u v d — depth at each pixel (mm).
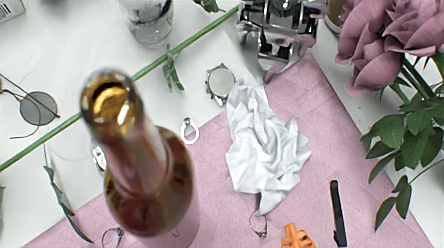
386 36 370
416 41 317
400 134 334
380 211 416
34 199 415
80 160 430
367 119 457
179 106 453
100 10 489
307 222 417
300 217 418
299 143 434
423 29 308
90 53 470
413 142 334
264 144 419
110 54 471
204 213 416
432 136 370
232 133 438
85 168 427
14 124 440
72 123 411
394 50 329
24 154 396
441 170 441
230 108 448
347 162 439
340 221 413
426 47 319
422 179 437
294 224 416
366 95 466
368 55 366
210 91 453
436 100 357
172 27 486
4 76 457
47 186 420
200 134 443
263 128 436
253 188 405
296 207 422
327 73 473
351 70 476
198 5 497
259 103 440
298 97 462
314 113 456
